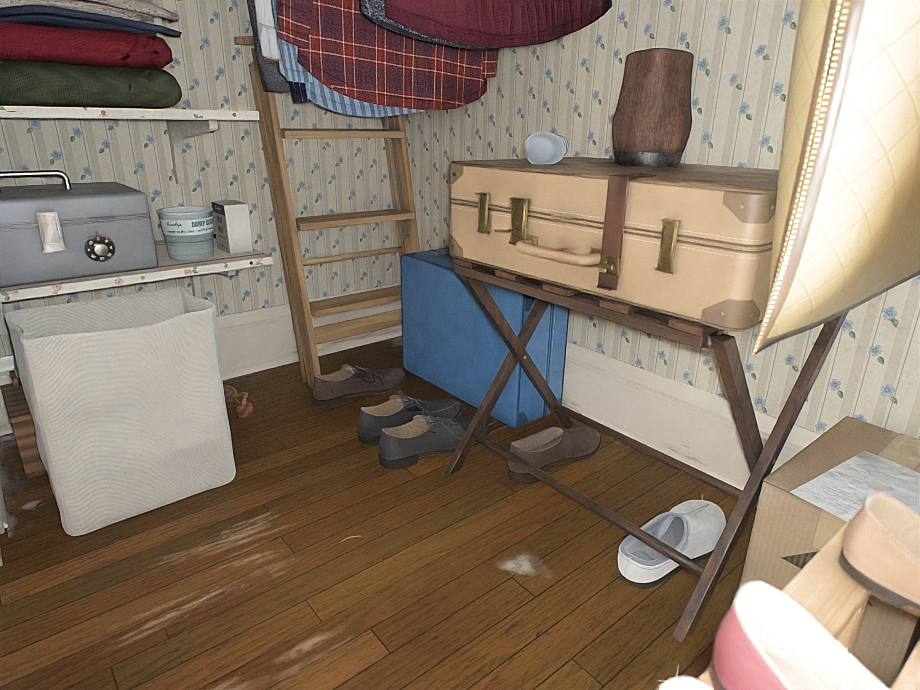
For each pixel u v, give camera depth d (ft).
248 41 4.805
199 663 2.738
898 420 3.289
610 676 2.703
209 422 3.852
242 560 3.379
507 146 5.155
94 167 4.648
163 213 4.244
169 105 3.812
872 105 1.526
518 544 3.538
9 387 4.361
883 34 1.469
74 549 3.446
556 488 3.671
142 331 3.376
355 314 6.500
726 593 3.191
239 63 5.107
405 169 5.793
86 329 3.821
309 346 5.342
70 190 4.005
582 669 2.736
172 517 3.733
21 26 3.238
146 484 3.702
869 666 2.560
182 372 3.699
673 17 3.784
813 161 1.597
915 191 1.794
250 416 5.008
